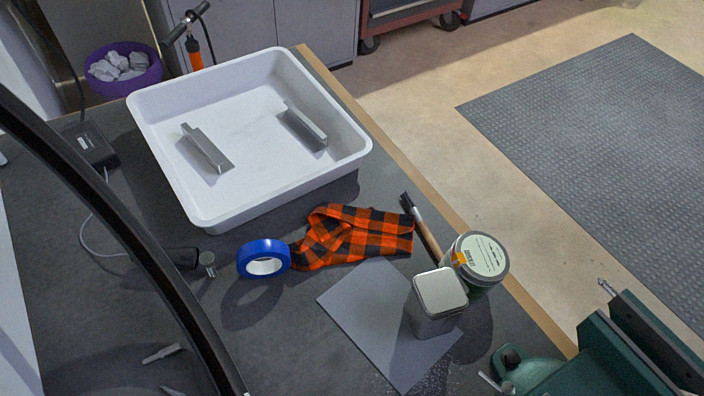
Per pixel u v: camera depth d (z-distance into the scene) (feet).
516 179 6.387
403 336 2.085
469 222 5.887
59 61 7.343
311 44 6.861
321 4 6.451
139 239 1.839
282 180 2.592
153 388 1.895
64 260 2.224
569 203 6.167
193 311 1.884
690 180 6.560
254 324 2.085
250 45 6.292
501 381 1.953
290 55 3.016
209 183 2.548
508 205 6.096
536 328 2.155
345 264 2.301
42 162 1.625
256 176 2.599
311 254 2.265
